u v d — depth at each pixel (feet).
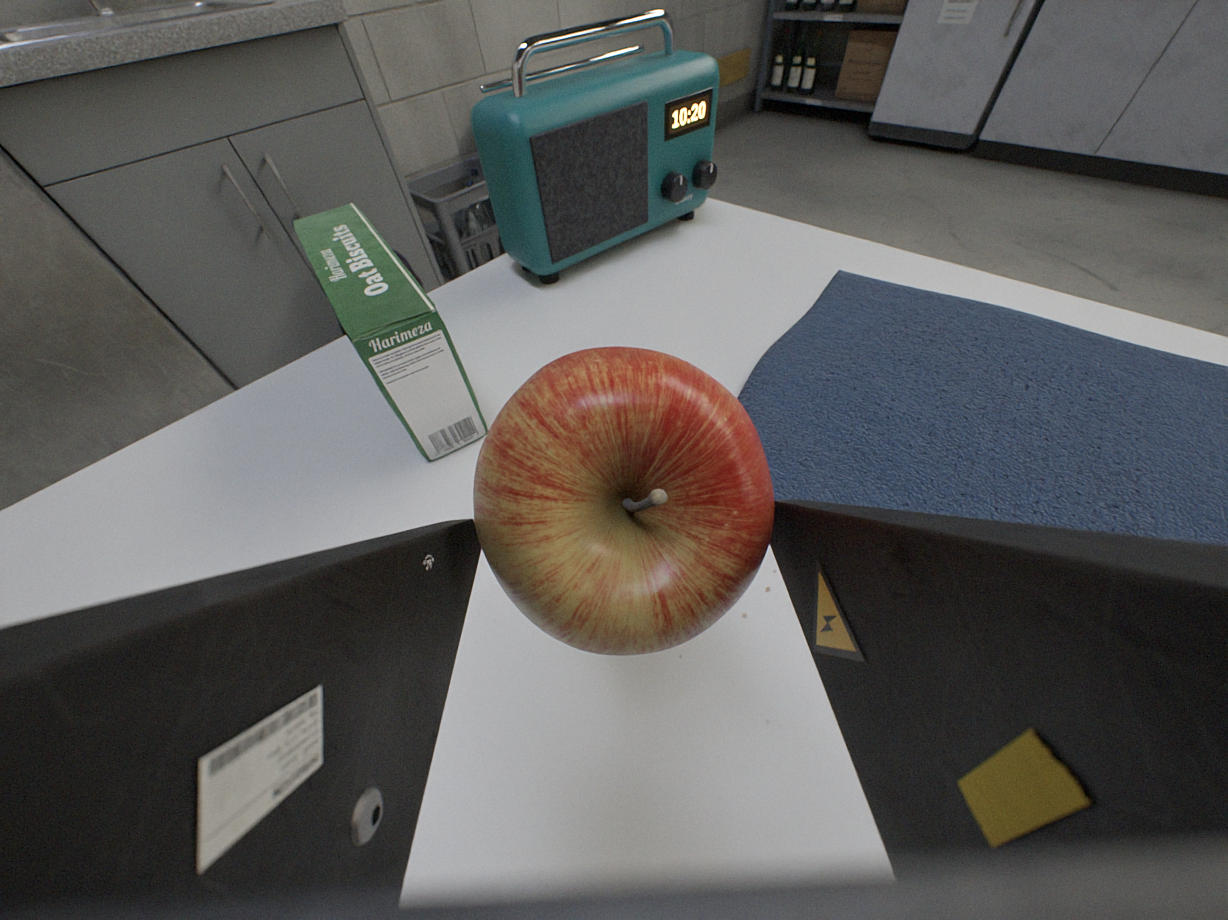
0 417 3.148
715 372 1.223
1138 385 1.067
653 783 0.659
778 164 8.478
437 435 1.037
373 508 1.011
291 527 0.994
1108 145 6.774
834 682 0.264
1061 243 6.033
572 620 0.288
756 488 0.295
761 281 1.496
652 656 0.771
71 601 0.915
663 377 0.286
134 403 3.637
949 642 0.167
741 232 1.725
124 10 3.830
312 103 3.606
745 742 0.683
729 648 0.770
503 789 0.667
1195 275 5.376
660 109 1.399
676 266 1.596
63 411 3.362
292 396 1.283
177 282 3.556
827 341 1.248
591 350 0.332
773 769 0.660
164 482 1.106
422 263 4.910
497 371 1.291
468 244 6.000
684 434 0.282
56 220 2.898
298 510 1.022
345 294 0.913
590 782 0.665
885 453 0.995
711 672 0.748
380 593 0.216
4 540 1.026
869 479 0.953
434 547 0.281
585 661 0.773
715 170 1.622
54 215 2.882
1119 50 6.211
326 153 3.830
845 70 9.187
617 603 0.286
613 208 1.495
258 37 3.135
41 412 3.282
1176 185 6.716
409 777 0.232
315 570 0.171
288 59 3.384
